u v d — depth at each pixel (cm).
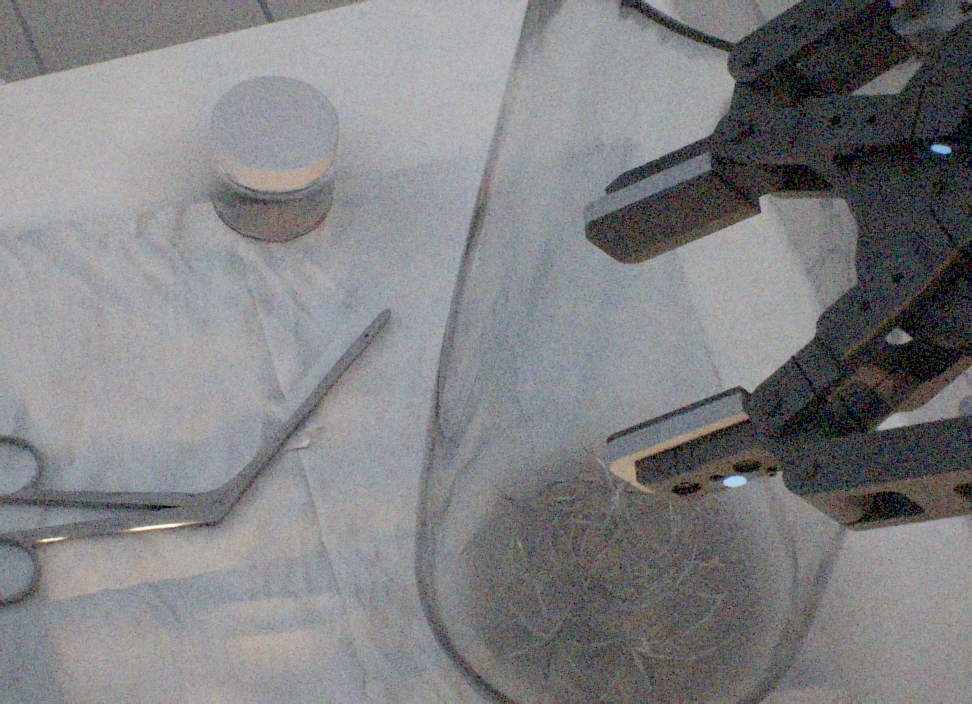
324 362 124.1
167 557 117.5
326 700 114.3
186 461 120.5
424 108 133.2
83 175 129.1
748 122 65.8
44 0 255.8
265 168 123.4
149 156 130.1
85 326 124.0
